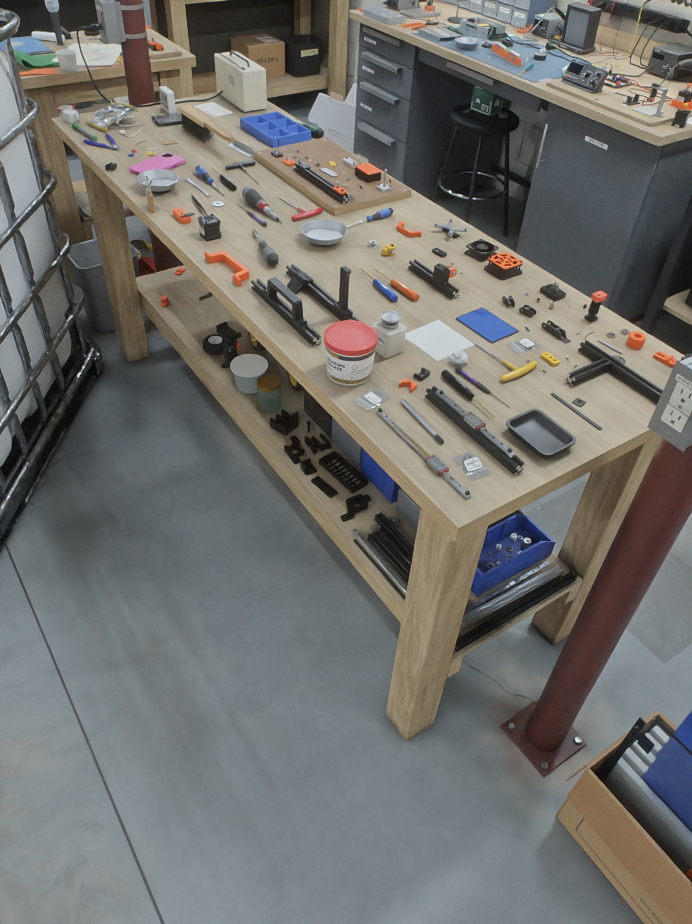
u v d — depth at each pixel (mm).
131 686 1838
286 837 1593
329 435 2099
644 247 2834
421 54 3313
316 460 2035
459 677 1894
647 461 1524
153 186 1875
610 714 1837
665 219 2797
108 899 1494
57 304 2403
